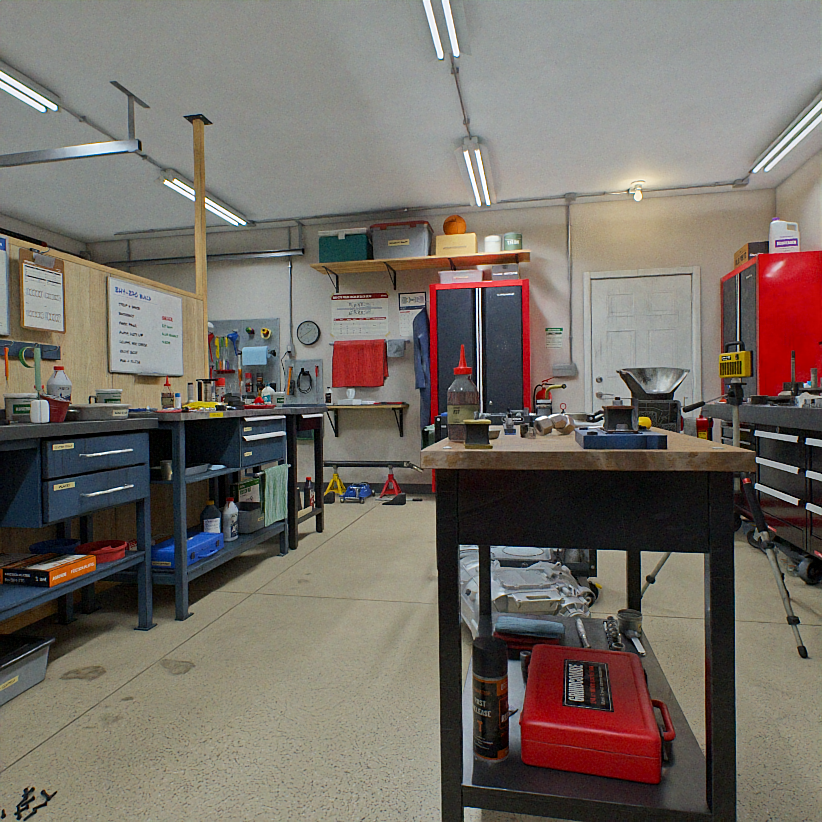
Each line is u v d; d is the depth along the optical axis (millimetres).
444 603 971
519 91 3440
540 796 946
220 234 6205
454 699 970
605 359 5438
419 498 5382
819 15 2789
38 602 1904
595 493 924
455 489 964
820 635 2268
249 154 4259
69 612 2527
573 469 904
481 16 2759
